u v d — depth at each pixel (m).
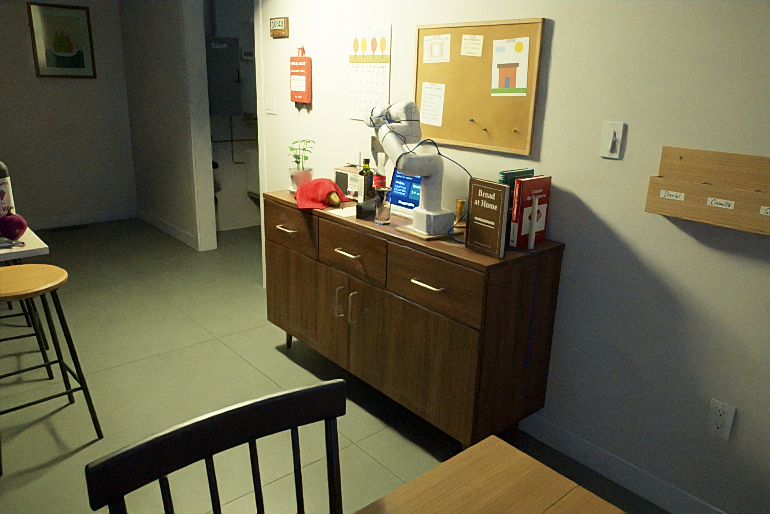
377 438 2.329
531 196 2.028
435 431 2.386
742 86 1.605
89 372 2.765
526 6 2.069
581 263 2.077
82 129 5.169
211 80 4.775
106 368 2.806
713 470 1.845
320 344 2.670
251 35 5.017
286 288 2.820
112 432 2.316
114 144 5.372
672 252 1.826
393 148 2.111
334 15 2.888
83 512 1.897
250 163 5.162
